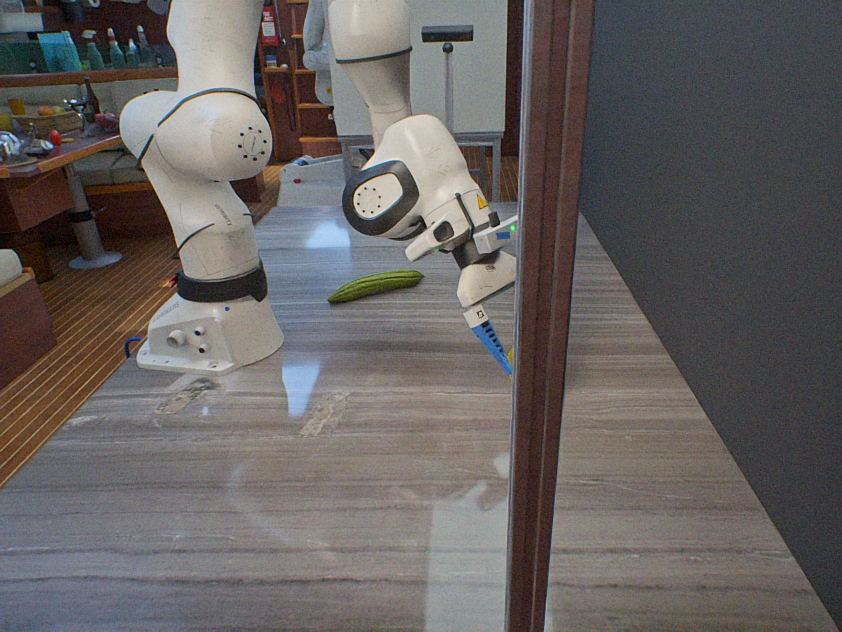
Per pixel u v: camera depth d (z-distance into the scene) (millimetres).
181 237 813
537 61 182
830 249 490
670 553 560
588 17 176
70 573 559
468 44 2352
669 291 874
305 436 733
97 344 2430
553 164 201
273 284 1158
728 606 509
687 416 747
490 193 4308
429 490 643
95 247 3230
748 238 631
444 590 531
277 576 549
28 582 551
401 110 854
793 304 546
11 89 3541
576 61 182
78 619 515
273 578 547
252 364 890
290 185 3225
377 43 749
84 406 804
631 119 1057
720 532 580
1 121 2931
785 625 491
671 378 824
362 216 771
